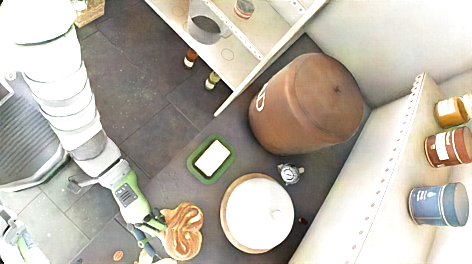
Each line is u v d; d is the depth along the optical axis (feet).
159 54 5.391
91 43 4.821
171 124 5.073
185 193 2.243
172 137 5.008
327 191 2.920
